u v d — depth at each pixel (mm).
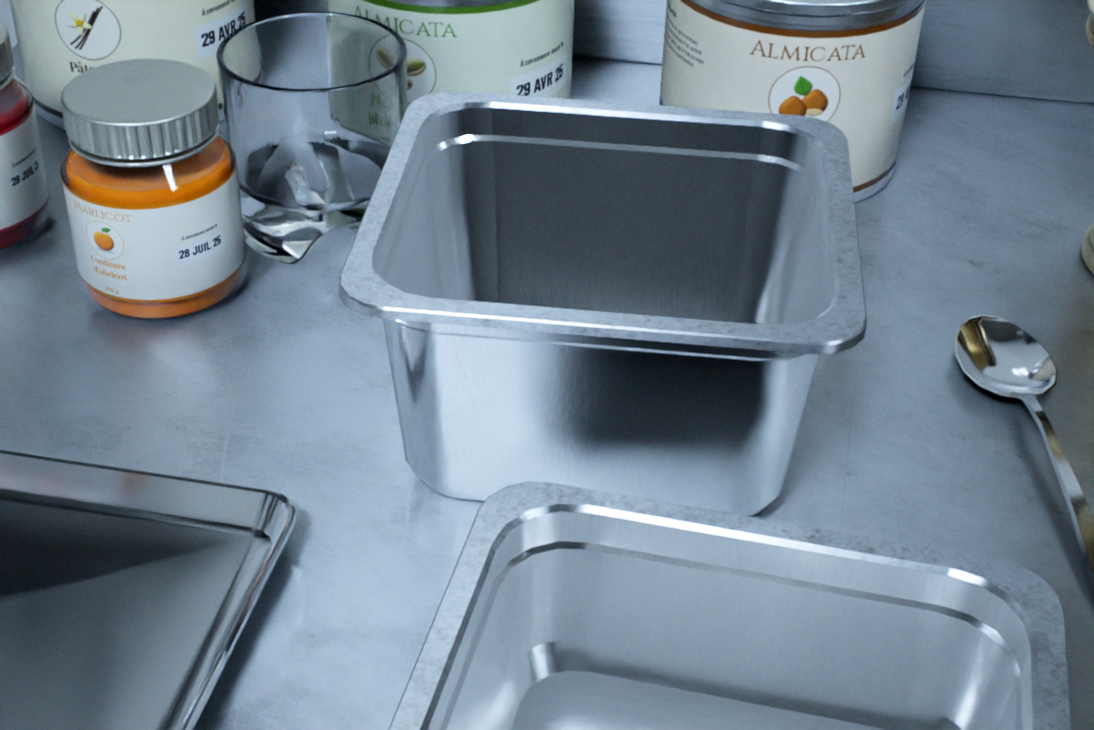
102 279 657
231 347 656
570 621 503
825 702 494
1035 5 837
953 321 686
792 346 496
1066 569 558
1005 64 859
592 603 499
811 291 576
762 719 495
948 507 584
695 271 655
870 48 715
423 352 528
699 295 661
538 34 742
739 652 495
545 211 649
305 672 509
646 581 489
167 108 626
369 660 514
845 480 595
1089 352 669
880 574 468
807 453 608
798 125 617
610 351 518
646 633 500
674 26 748
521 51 739
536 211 649
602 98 857
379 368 647
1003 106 861
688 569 483
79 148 634
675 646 500
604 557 488
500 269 665
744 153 627
